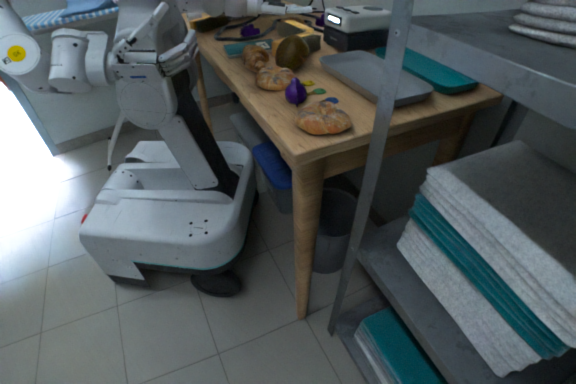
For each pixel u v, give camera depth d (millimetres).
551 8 246
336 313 867
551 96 201
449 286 485
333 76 655
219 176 949
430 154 905
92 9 1153
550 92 201
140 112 716
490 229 370
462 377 420
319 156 474
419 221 504
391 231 643
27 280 1170
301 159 462
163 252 898
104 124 1905
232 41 883
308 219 637
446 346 458
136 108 708
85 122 1834
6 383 877
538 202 396
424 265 532
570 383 392
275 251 1264
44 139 1758
